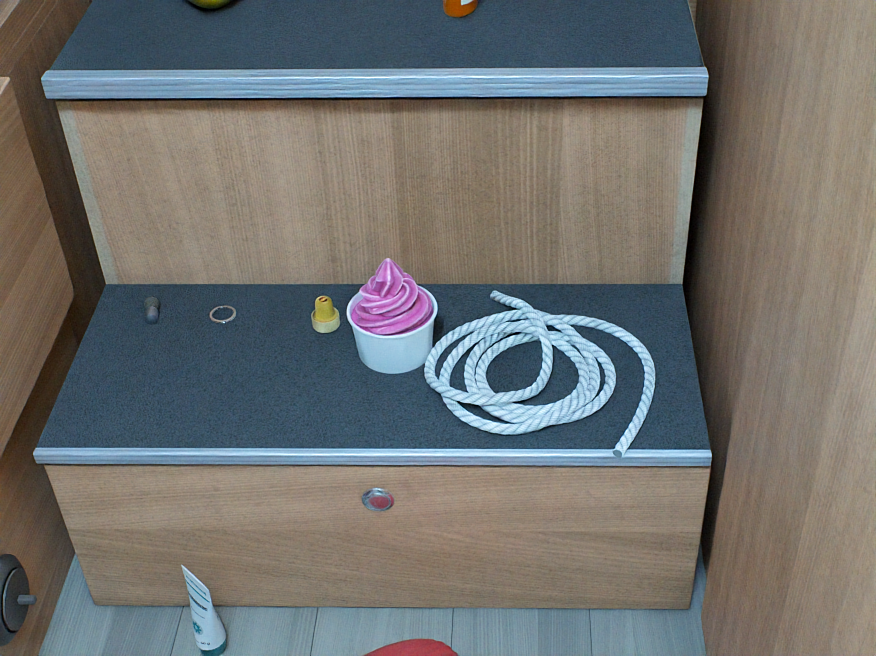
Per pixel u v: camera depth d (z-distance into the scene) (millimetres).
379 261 1379
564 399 1228
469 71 1207
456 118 1256
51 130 1347
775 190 921
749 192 1126
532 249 1364
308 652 1310
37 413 1308
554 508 1237
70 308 1405
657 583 1313
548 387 1257
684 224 1337
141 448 1197
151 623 1342
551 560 1291
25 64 1275
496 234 1351
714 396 1323
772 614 930
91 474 1218
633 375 1270
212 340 1325
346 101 1246
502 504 1235
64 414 1238
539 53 1237
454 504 1236
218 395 1256
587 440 1197
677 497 1223
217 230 1355
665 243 1354
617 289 1383
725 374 1253
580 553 1283
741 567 1057
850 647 713
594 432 1205
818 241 790
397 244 1363
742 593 1052
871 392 672
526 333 1309
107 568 1315
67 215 1395
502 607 1346
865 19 684
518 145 1276
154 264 1388
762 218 1066
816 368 794
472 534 1266
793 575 859
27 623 1282
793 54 861
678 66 1210
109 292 1395
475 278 1392
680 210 1325
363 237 1357
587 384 1249
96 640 1326
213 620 1262
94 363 1299
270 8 1330
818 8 790
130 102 1252
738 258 1181
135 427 1221
